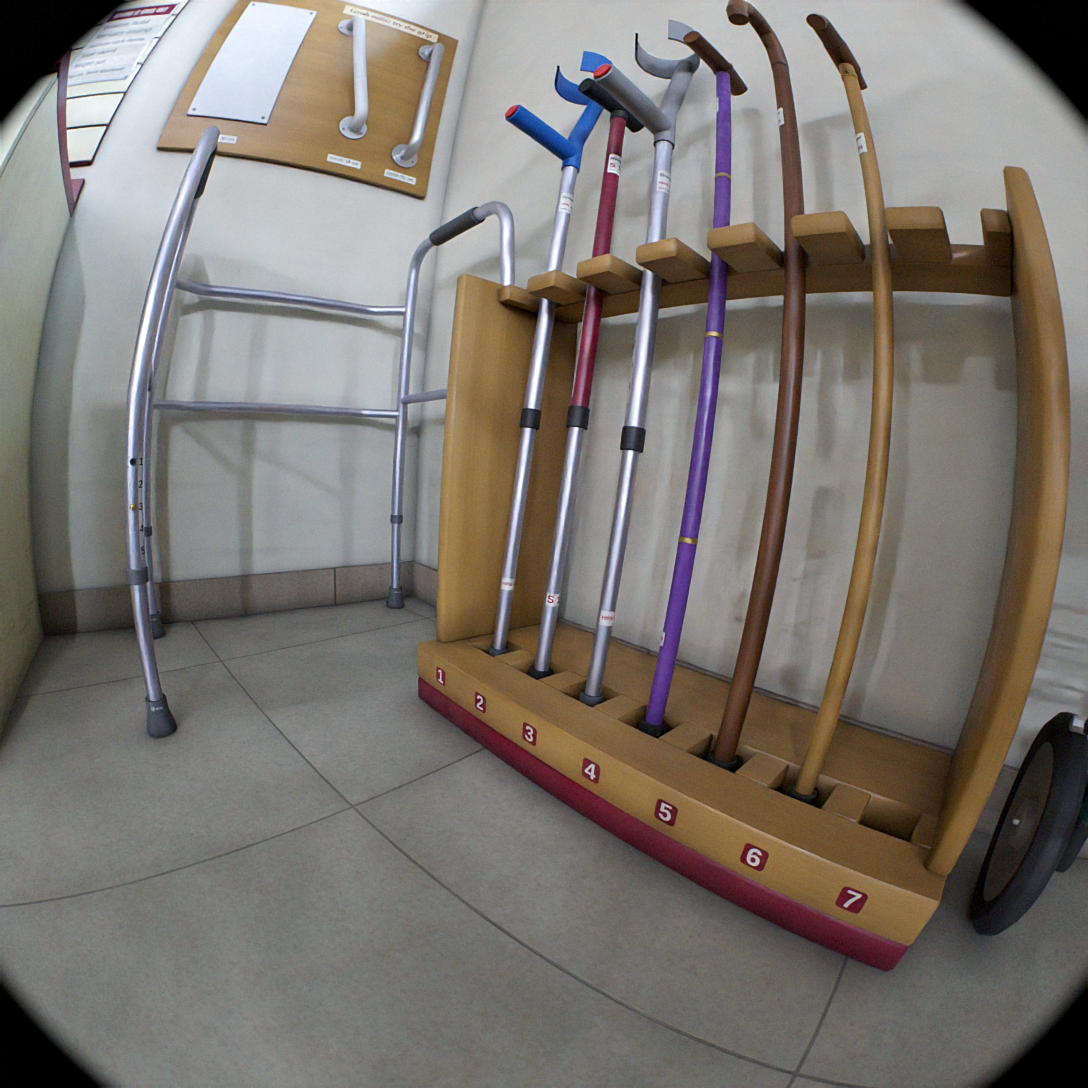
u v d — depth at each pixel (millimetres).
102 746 417
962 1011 155
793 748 445
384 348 1071
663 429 683
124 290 648
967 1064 98
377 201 960
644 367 524
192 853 319
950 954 220
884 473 347
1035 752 279
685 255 446
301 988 224
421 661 677
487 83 921
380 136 893
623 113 542
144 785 383
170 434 791
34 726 392
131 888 251
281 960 243
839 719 507
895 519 463
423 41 853
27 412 537
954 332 382
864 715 494
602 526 779
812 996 228
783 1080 160
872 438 351
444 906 332
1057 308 166
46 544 637
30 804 273
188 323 763
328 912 302
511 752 541
